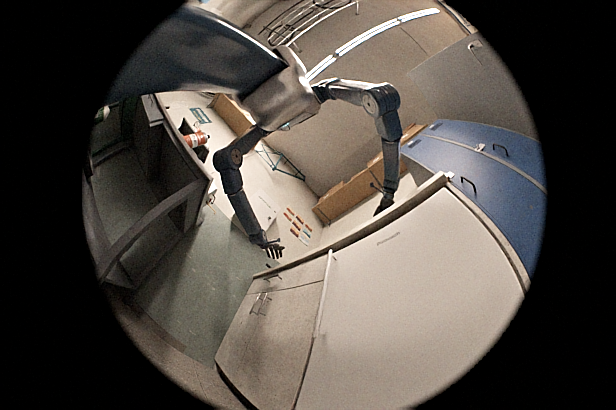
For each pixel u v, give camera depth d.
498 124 0.280
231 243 1.031
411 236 0.354
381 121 0.416
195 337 0.358
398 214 0.480
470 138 0.449
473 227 0.193
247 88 0.493
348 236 0.573
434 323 0.130
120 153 0.349
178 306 0.421
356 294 0.342
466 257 0.171
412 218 0.398
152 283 0.358
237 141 0.571
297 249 1.571
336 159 2.336
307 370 0.185
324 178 2.538
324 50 1.464
